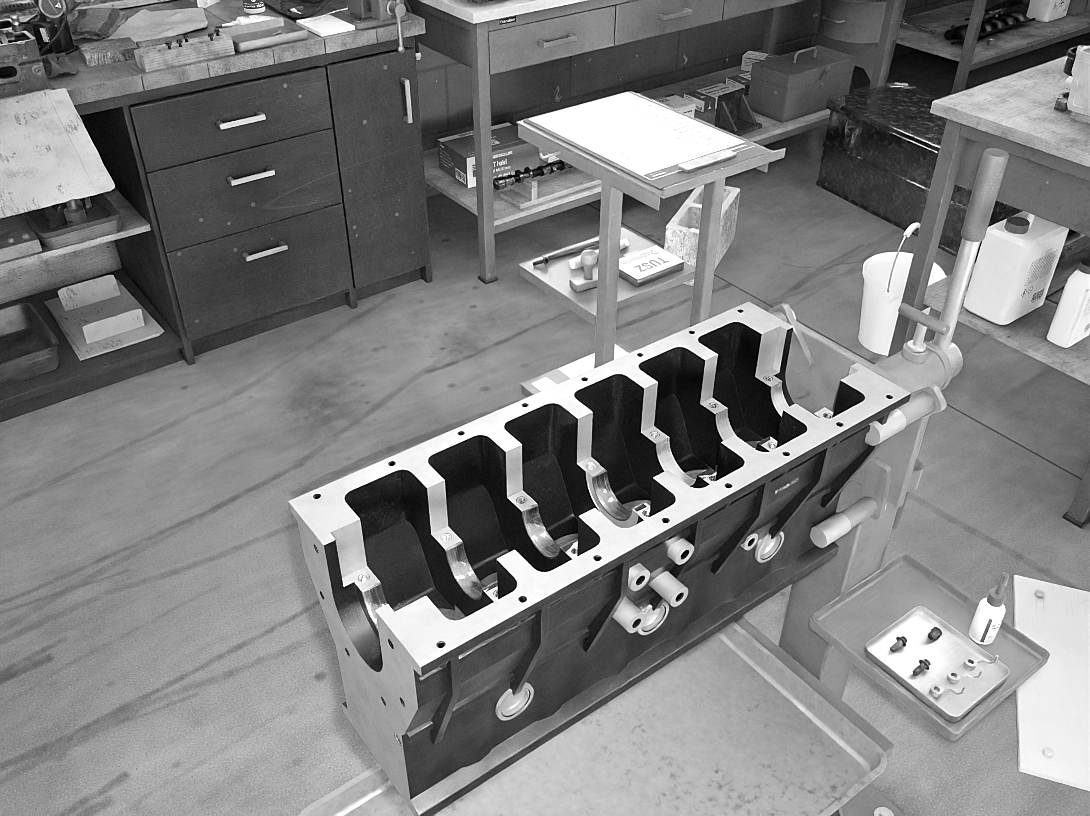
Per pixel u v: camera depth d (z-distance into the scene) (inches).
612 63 164.60
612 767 57.04
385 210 122.94
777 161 166.60
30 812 71.84
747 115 155.67
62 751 75.88
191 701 79.56
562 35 121.28
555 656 39.64
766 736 58.70
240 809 72.04
